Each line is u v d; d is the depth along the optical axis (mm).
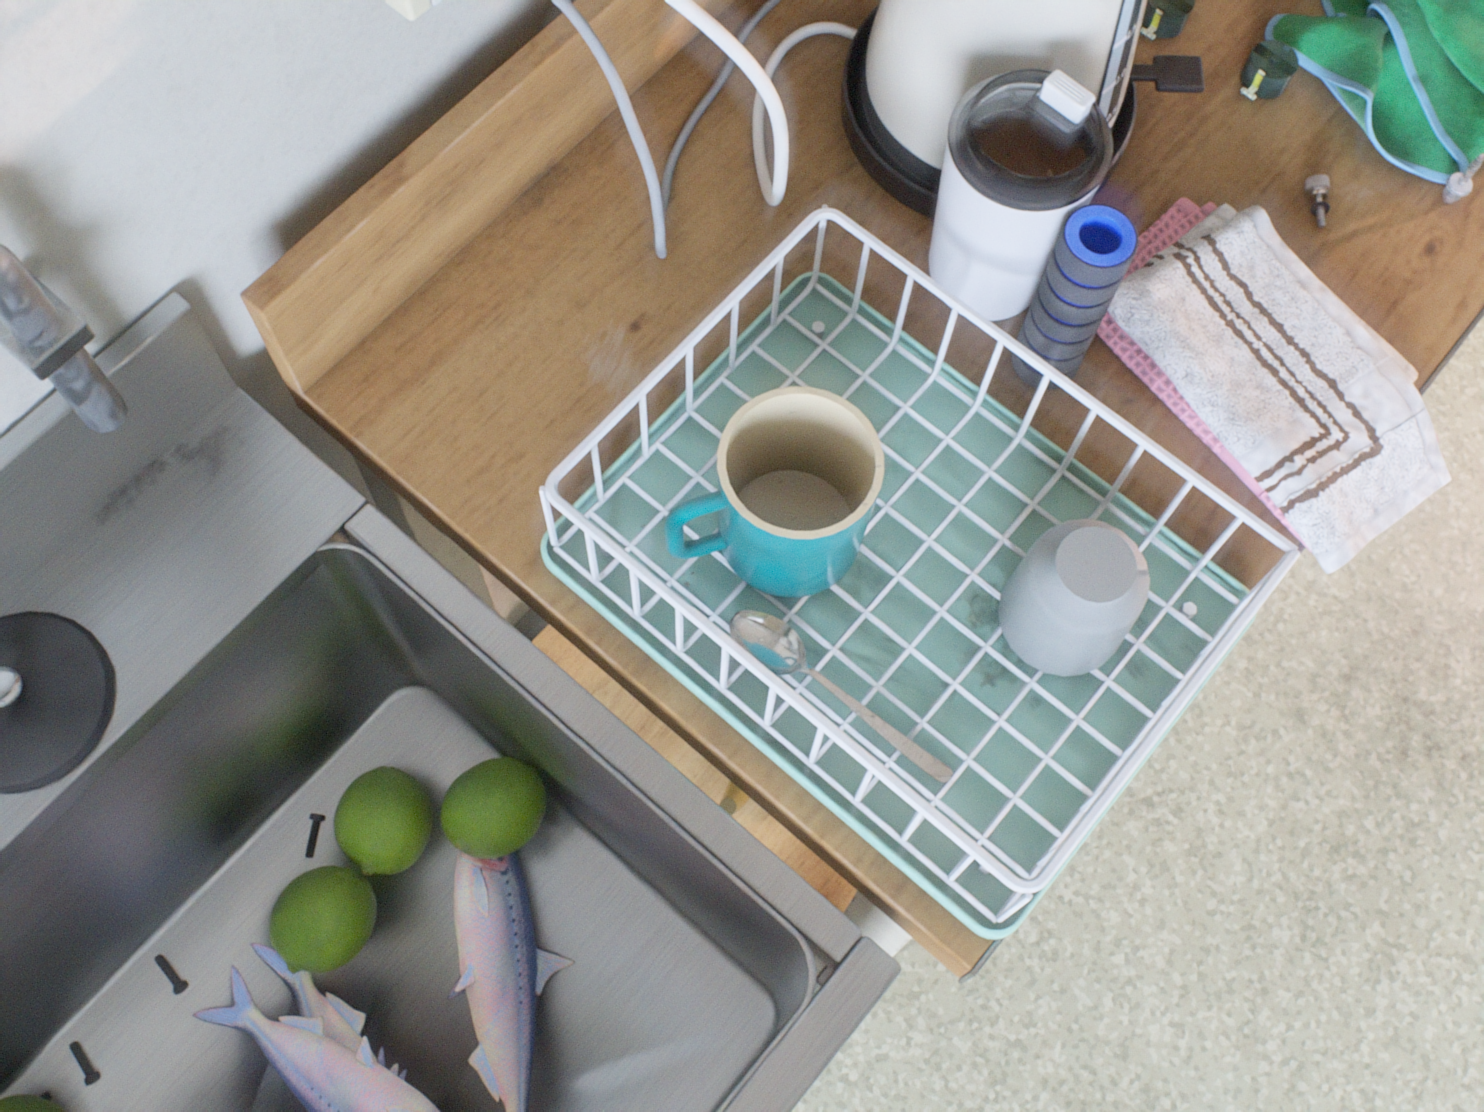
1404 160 921
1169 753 1665
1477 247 910
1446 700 1695
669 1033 976
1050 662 775
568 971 989
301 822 1021
